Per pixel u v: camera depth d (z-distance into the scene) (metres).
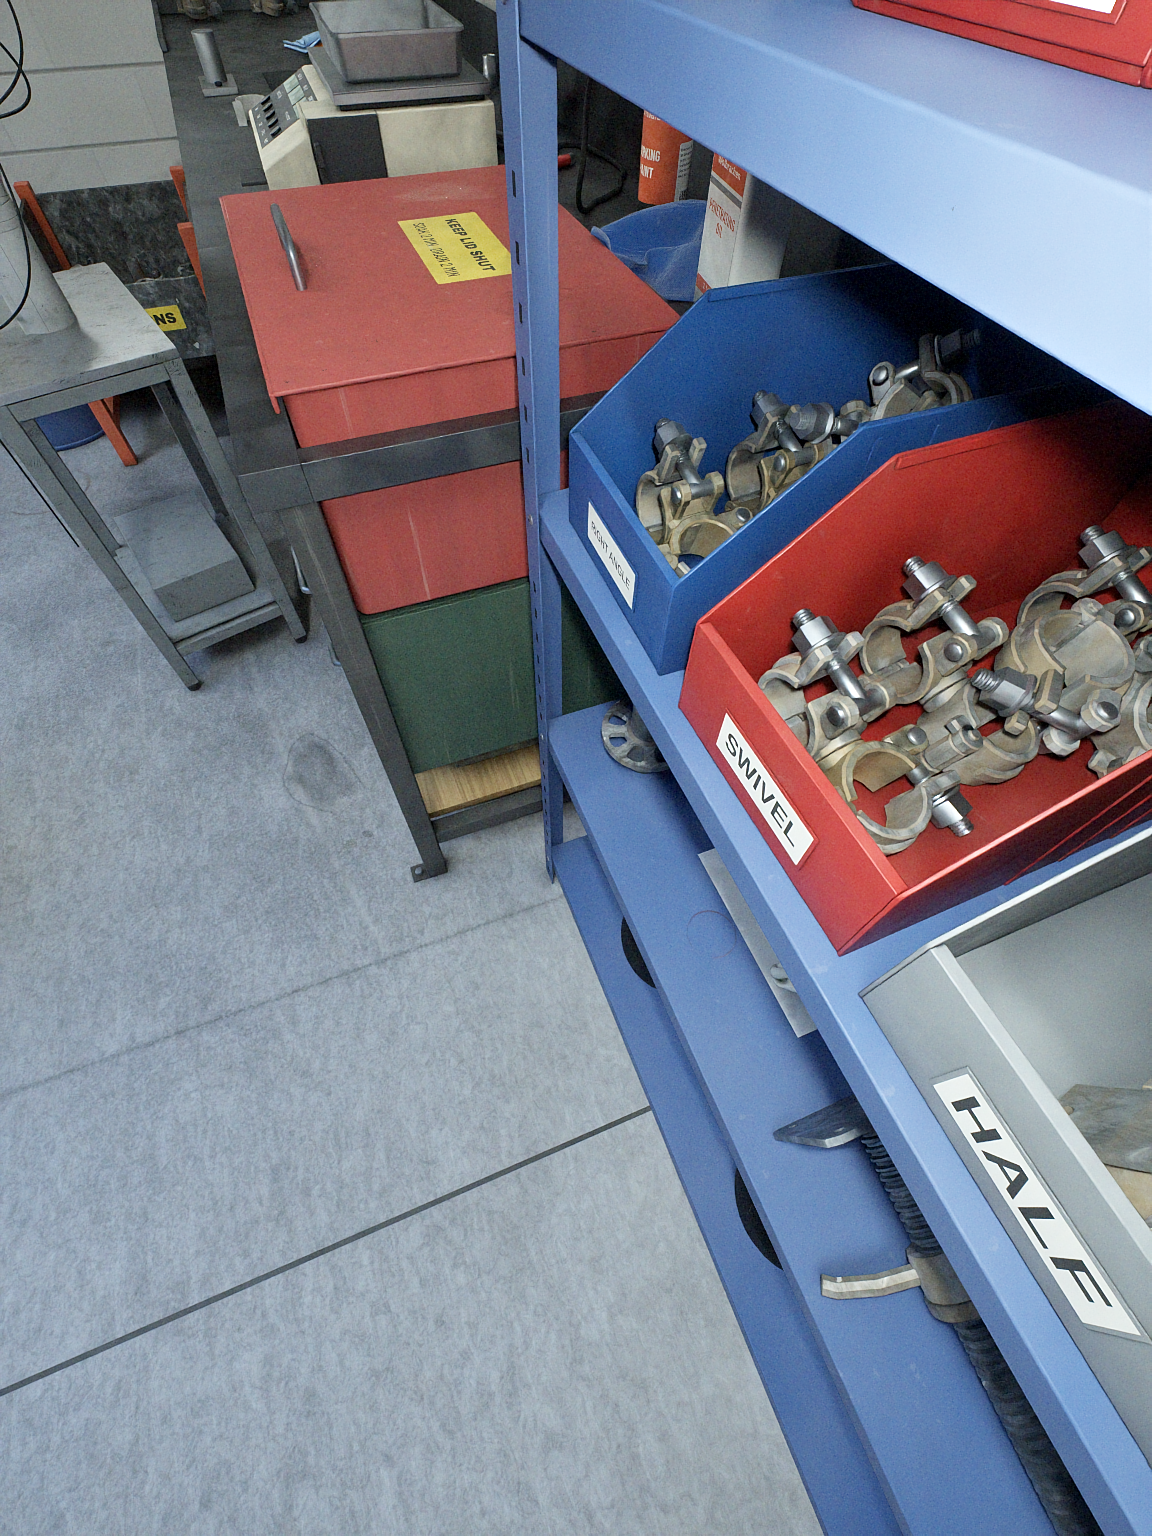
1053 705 0.380
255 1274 0.990
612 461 0.583
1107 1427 0.279
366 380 0.595
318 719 1.584
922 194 0.181
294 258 0.671
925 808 0.397
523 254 0.461
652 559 0.460
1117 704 0.385
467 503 0.734
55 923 1.295
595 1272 0.994
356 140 0.941
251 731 1.562
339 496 0.644
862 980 0.384
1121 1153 0.284
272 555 1.923
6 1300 0.971
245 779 1.486
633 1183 1.058
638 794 0.880
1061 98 0.179
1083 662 0.428
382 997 1.219
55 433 2.179
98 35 1.847
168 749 1.532
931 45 0.217
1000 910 0.292
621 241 0.871
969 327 0.574
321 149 0.927
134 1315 0.963
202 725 1.572
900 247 0.192
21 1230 1.019
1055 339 0.160
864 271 0.522
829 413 0.506
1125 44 0.184
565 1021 1.197
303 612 1.790
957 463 0.396
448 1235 1.018
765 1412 0.909
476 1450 0.886
